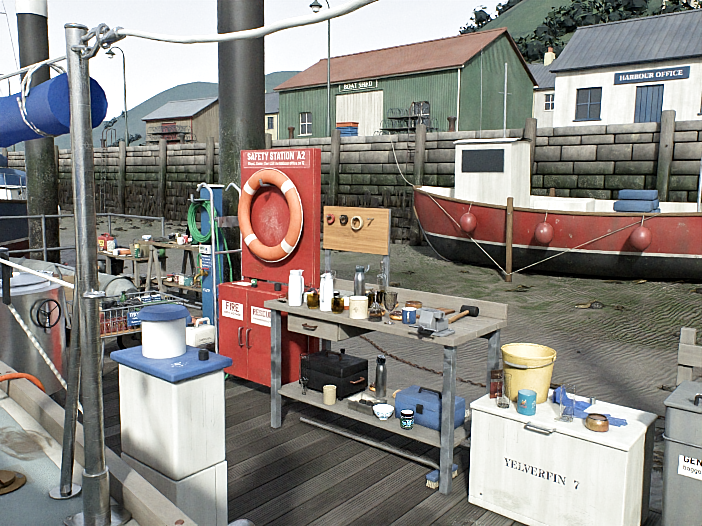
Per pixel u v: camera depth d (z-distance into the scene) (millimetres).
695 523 2548
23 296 3090
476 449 3046
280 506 3038
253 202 4668
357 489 3218
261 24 5148
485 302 3527
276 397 3962
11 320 3064
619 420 2817
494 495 3005
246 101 5119
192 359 1678
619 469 2605
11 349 3079
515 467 2917
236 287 4454
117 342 5542
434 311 3064
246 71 5088
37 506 834
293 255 4441
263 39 5202
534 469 2855
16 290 3114
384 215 3919
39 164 9015
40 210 9091
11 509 822
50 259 9245
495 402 3045
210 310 5071
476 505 3078
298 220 4259
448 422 3120
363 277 3718
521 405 2886
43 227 8950
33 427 1108
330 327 3592
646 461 2863
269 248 4475
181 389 1592
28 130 822
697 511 2537
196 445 1647
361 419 3519
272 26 411
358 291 3716
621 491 2608
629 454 2605
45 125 768
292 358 4339
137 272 8371
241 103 5110
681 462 2551
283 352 4263
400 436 3894
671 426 2560
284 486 3238
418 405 3398
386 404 3641
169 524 738
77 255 743
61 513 820
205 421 1663
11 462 961
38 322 3128
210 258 5006
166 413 1606
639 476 2782
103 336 4905
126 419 1743
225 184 5224
